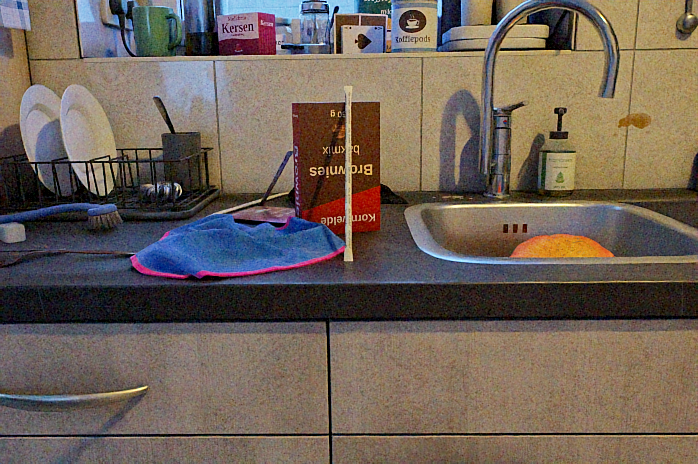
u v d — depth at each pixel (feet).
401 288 2.108
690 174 3.921
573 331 2.153
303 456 2.284
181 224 3.107
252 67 3.823
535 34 3.778
